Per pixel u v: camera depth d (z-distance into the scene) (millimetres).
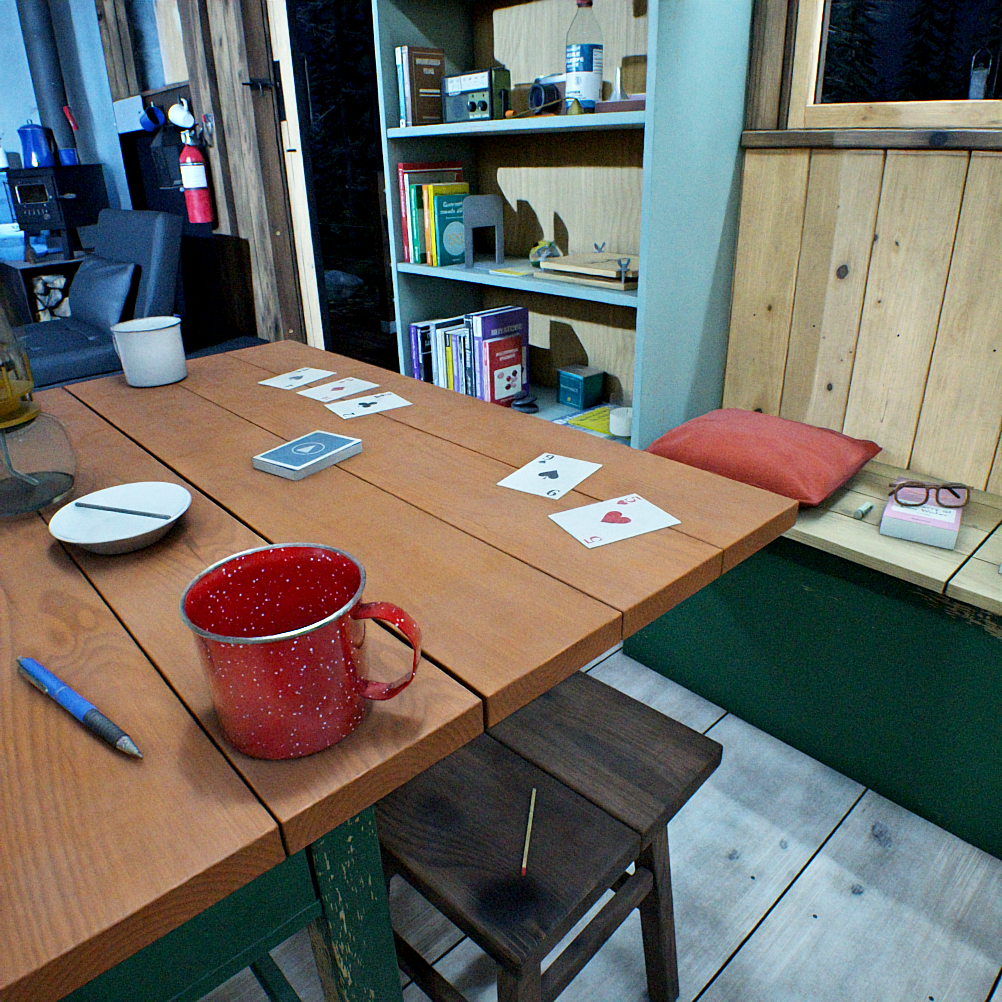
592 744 773
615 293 1425
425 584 520
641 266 1352
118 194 4091
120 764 368
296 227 3056
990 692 1055
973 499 1273
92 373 2756
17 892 300
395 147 1803
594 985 973
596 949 762
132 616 491
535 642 456
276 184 2964
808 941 1016
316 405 899
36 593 519
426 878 632
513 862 644
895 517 1148
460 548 567
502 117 1648
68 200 3674
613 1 1534
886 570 1097
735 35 1318
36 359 2622
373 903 467
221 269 3372
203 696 416
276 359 1111
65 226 3670
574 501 637
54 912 292
